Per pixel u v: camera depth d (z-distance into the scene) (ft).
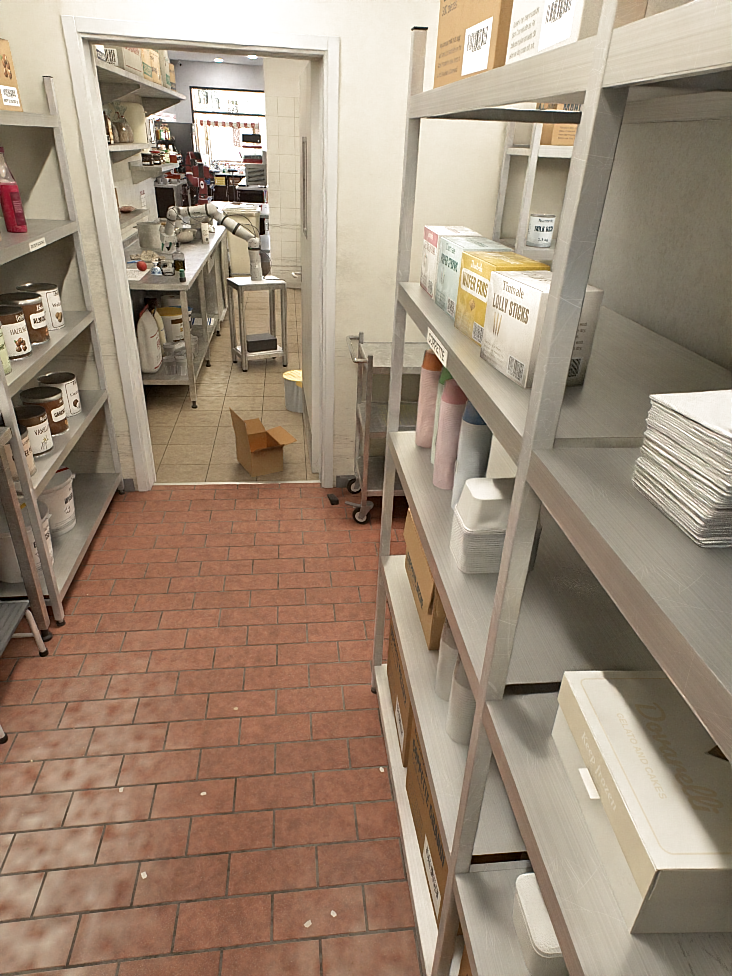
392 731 6.653
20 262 9.767
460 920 3.721
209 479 12.344
